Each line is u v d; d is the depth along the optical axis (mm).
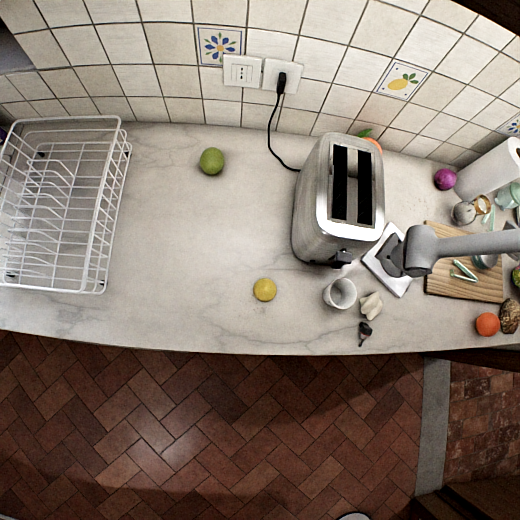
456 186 769
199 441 1331
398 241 681
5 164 597
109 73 498
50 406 1236
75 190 615
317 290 655
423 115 599
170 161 665
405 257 620
